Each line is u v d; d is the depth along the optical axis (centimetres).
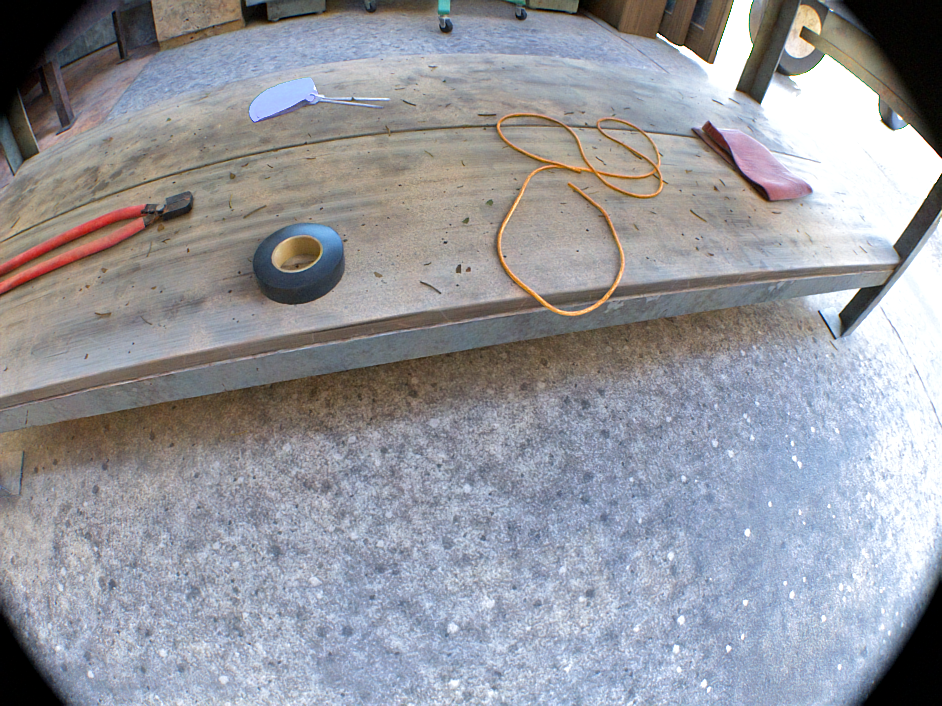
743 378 62.1
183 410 51.9
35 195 42.5
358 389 56.0
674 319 66.8
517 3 141.0
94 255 36.3
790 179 53.7
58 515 41.1
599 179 47.3
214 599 40.5
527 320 39.4
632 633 42.5
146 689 32.6
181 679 34.5
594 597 44.7
